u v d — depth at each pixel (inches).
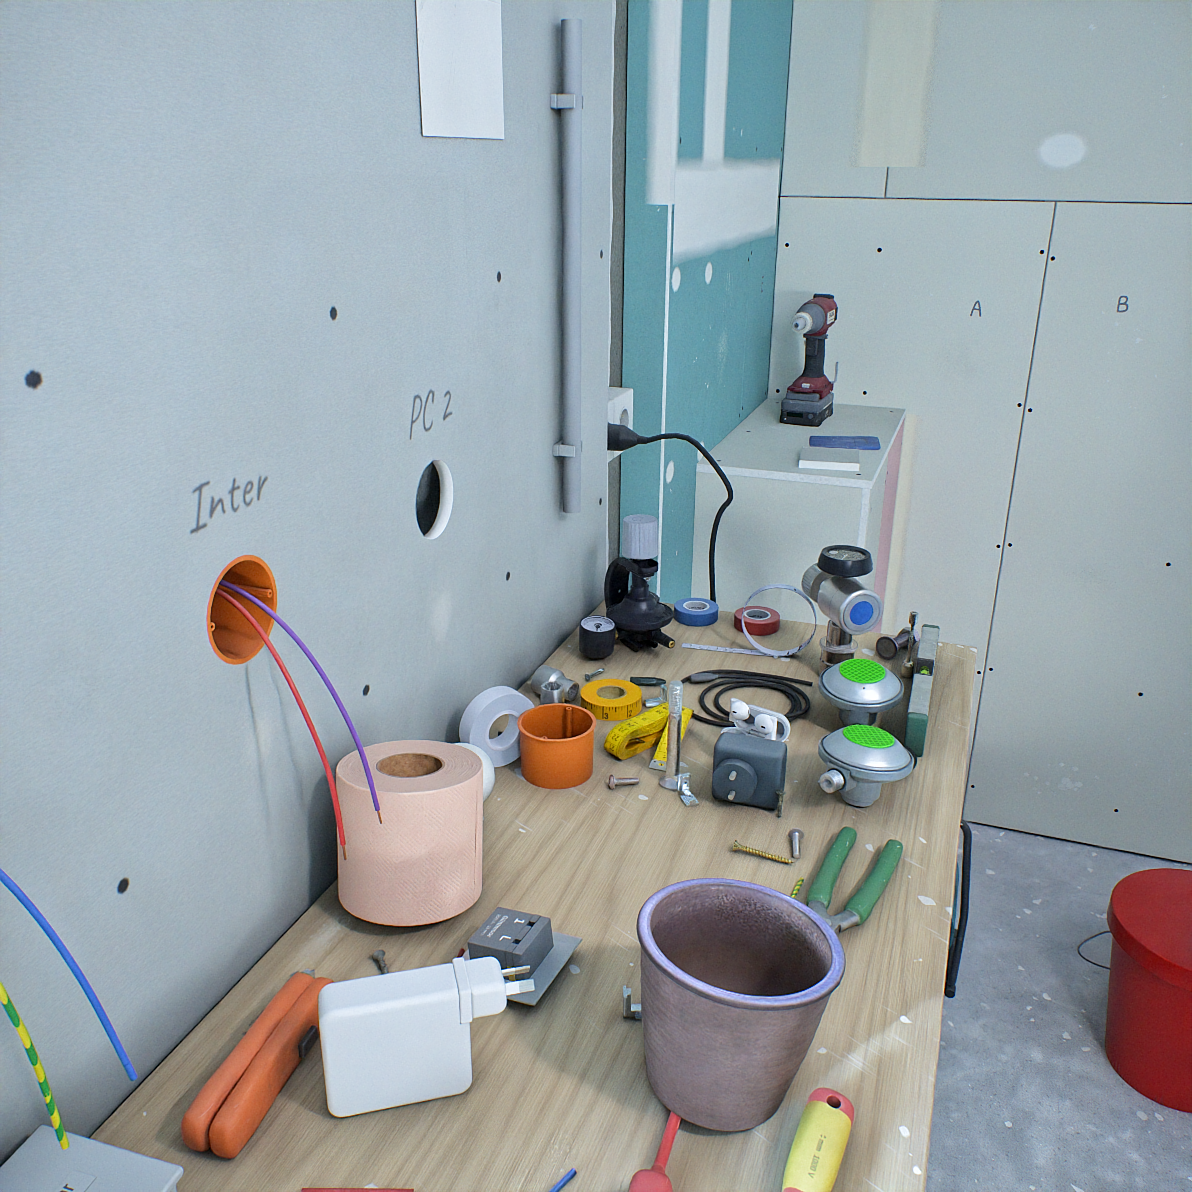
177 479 24.60
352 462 31.35
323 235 28.58
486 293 38.01
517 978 28.46
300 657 30.17
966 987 77.13
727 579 71.74
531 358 42.44
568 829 35.79
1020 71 75.14
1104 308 78.34
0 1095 22.10
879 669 41.40
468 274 36.55
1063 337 79.91
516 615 44.47
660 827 35.93
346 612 32.12
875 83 78.44
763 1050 23.14
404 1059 24.71
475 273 37.02
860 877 33.49
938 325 82.59
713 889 26.62
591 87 44.54
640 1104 25.40
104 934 24.32
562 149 41.69
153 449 23.76
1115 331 78.60
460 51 33.96
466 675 40.66
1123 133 74.31
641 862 34.14
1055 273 78.69
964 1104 67.56
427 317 34.33
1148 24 71.75
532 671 47.00
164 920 26.20
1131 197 75.47
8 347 19.93
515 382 41.32
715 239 66.75
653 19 54.20
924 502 87.51
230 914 28.68
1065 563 85.35
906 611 91.12
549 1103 25.41
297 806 31.02
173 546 24.76
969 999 76.03
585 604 52.45
